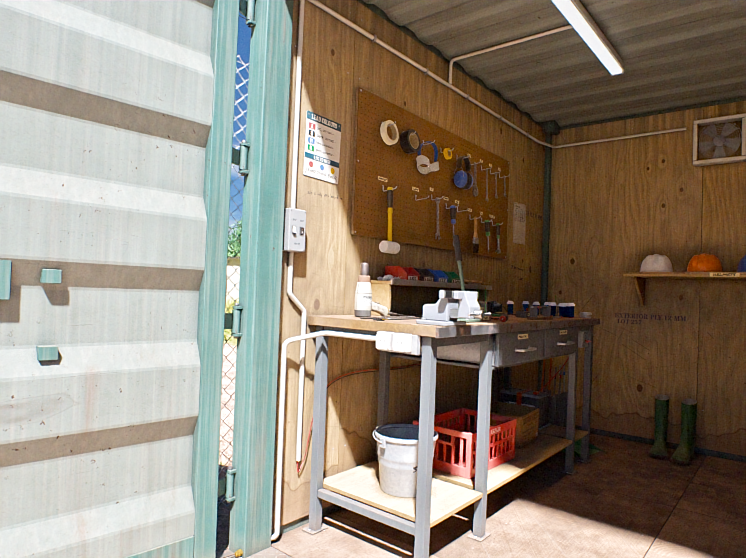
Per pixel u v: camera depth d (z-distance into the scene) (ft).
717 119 11.175
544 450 9.114
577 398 13.082
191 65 5.807
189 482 5.967
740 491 9.128
